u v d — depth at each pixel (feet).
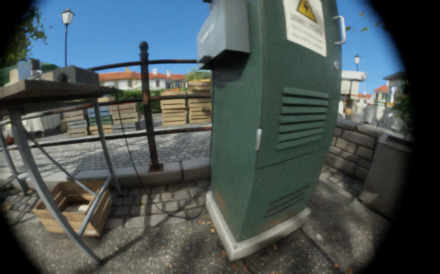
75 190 2.196
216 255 1.546
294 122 1.008
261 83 0.849
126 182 3.046
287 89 0.882
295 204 1.531
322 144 1.268
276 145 1.013
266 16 0.686
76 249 1.273
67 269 0.909
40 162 3.149
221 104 1.583
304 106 0.996
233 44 0.839
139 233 1.872
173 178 3.359
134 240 1.723
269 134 0.959
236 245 1.387
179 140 5.534
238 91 1.167
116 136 2.870
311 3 0.722
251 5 0.732
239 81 1.124
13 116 0.504
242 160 1.227
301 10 0.724
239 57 1.055
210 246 1.702
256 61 0.853
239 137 1.247
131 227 1.990
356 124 2.705
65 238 1.375
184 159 3.885
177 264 1.409
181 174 3.428
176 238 1.846
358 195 1.802
